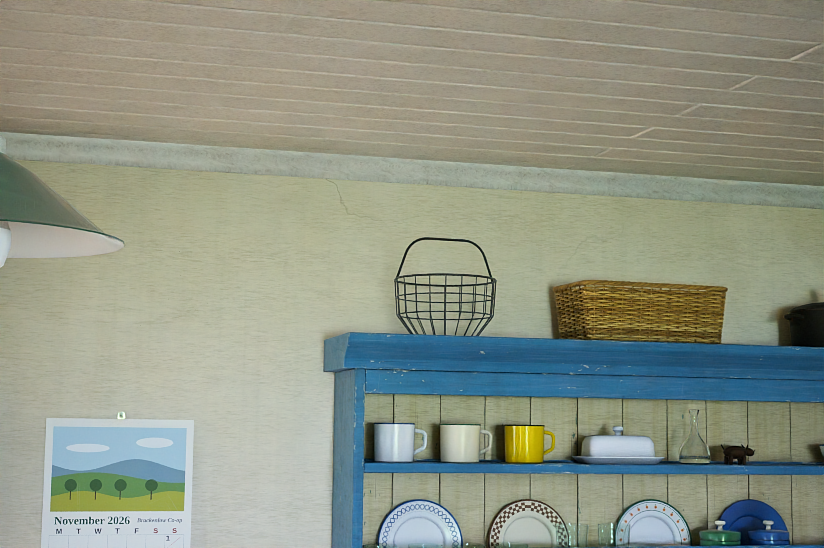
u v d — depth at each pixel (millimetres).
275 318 2977
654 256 3229
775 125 2676
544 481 3081
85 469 2830
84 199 2897
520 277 3135
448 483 3022
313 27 2066
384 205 3069
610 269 3196
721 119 2636
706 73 2301
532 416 3090
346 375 2877
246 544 2909
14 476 2801
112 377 2873
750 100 2479
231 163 2969
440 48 2174
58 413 2837
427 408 3028
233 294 2958
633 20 2011
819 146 2860
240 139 2859
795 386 3062
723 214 3288
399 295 2907
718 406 3213
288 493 2944
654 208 3242
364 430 2985
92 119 2693
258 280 2976
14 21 2055
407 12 1986
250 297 2967
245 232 2980
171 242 2936
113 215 2910
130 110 2616
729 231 3288
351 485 2789
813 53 2170
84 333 2868
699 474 3182
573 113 2596
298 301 2994
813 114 2577
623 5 1942
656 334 2981
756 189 3282
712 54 2185
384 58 2232
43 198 1241
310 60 2249
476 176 3109
